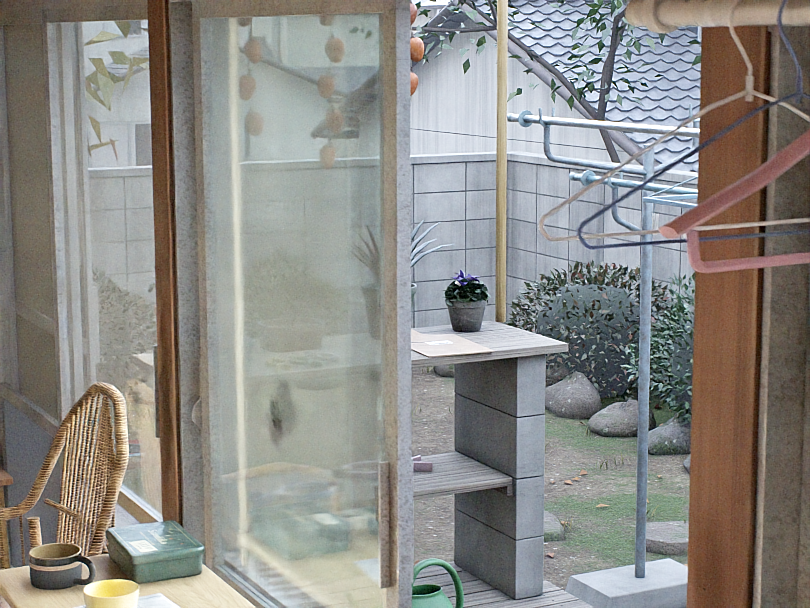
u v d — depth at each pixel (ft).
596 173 33.653
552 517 22.652
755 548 5.560
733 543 5.609
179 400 10.891
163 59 10.532
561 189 34.893
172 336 10.817
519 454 16.054
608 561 21.103
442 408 29.773
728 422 5.582
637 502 19.347
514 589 16.287
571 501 23.818
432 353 15.457
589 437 27.592
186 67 10.544
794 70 5.296
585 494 24.178
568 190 34.651
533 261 36.149
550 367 29.769
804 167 5.374
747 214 5.404
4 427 16.434
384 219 8.003
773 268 5.377
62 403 13.796
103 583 9.295
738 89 5.395
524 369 15.936
